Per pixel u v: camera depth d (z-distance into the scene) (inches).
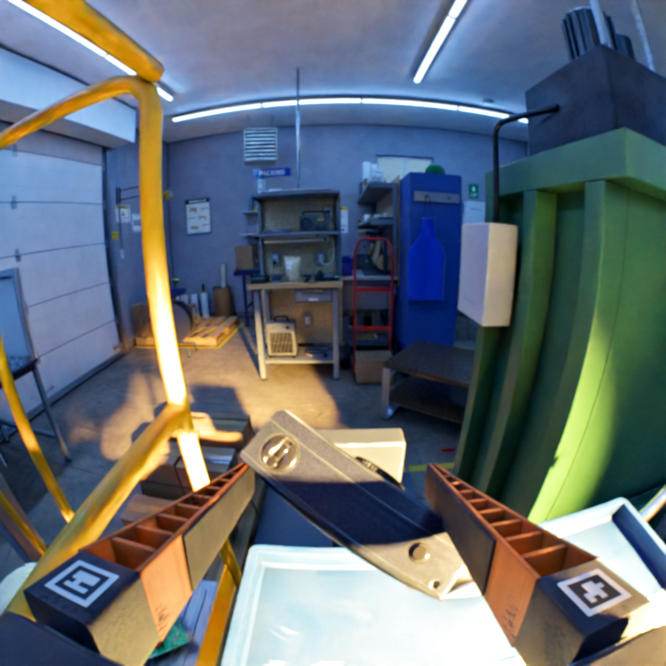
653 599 7.19
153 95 9.26
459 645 8.98
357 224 184.95
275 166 174.79
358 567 13.85
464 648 8.78
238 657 8.45
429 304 106.95
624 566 9.96
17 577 9.29
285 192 101.33
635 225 16.67
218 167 174.58
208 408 94.67
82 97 8.89
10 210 65.88
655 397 21.14
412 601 11.66
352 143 170.02
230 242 188.93
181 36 64.85
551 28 51.88
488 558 2.96
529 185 25.58
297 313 125.77
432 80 104.01
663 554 8.72
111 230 124.05
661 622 5.79
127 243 142.18
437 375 75.66
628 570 9.60
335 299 105.34
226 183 177.76
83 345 109.35
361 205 181.46
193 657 11.72
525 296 28.55
